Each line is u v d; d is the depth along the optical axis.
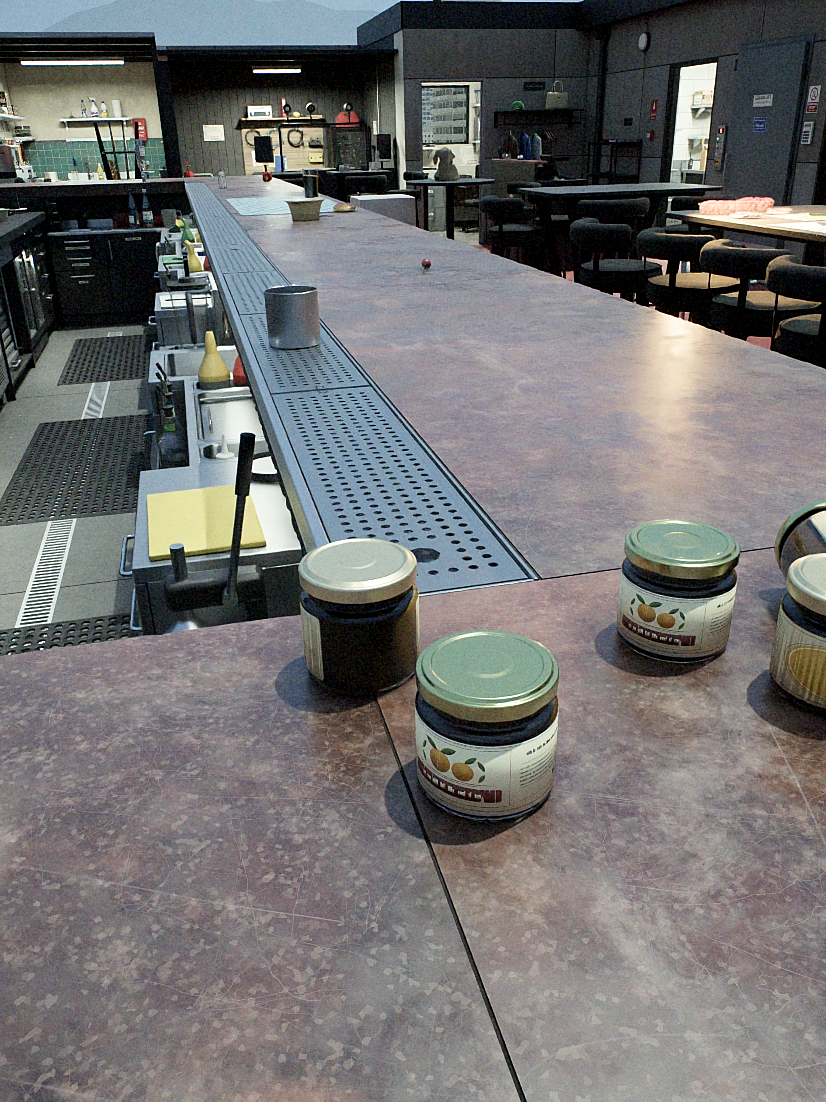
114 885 0.392
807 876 0.388
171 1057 0.318
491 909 0.375
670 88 9.888
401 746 0.477
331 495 0.820
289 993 0.340
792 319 3.086
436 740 0.412
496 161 10.294
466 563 0.684
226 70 13.044
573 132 11.975
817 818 0.420
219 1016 0.332
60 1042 0.324
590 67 11.622
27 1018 0.333
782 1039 0.319
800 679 0.490
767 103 8.213
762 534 0.714
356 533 0.740
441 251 2.492
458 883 0.388
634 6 10.014
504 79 11.489
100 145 8.736
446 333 1.463
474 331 1.473
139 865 0.402
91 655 0.568
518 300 1.736
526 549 0.698
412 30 10.997
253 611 1.412
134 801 0.441
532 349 1.341
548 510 0.769
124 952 0.359
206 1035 0.325
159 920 0.374
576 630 0.583
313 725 0.495
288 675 0.542
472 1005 0.334
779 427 0.967
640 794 0.438
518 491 0.812
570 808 0.430
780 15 7.980
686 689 0.519
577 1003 0.334
